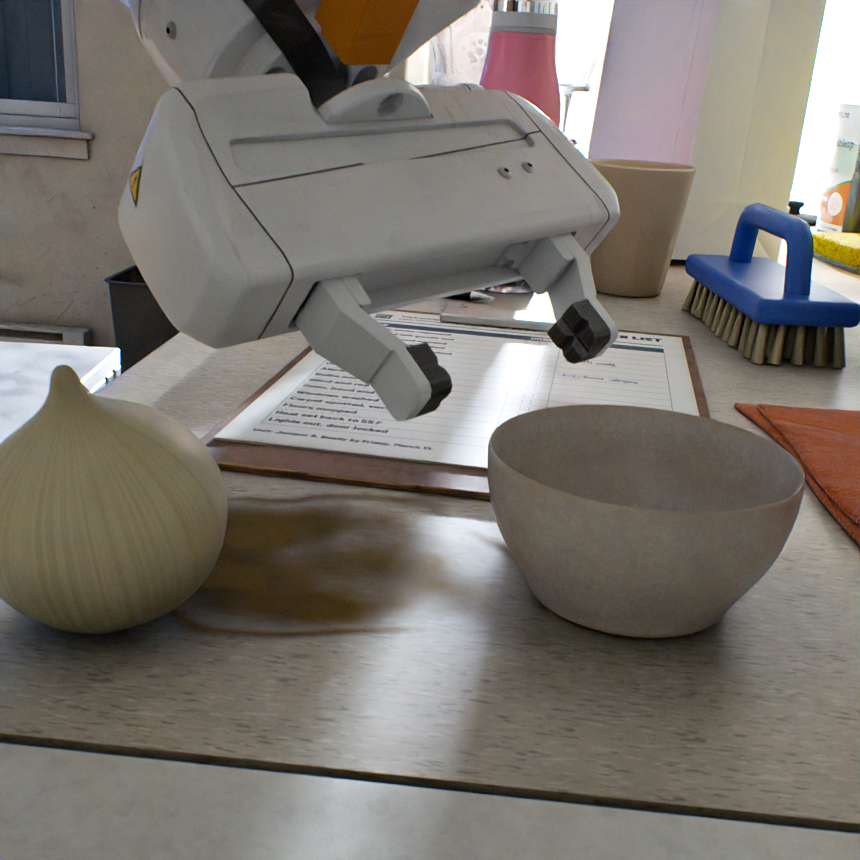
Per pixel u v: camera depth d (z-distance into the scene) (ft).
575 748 0.896
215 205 1.018
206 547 1.003
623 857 0.774
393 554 1.224
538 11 2.732
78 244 11.340
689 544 0.975
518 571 1.207
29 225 11.320
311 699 0.943
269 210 1.067
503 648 1.045
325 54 1.265
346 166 1.171
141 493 0.951
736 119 3.152
